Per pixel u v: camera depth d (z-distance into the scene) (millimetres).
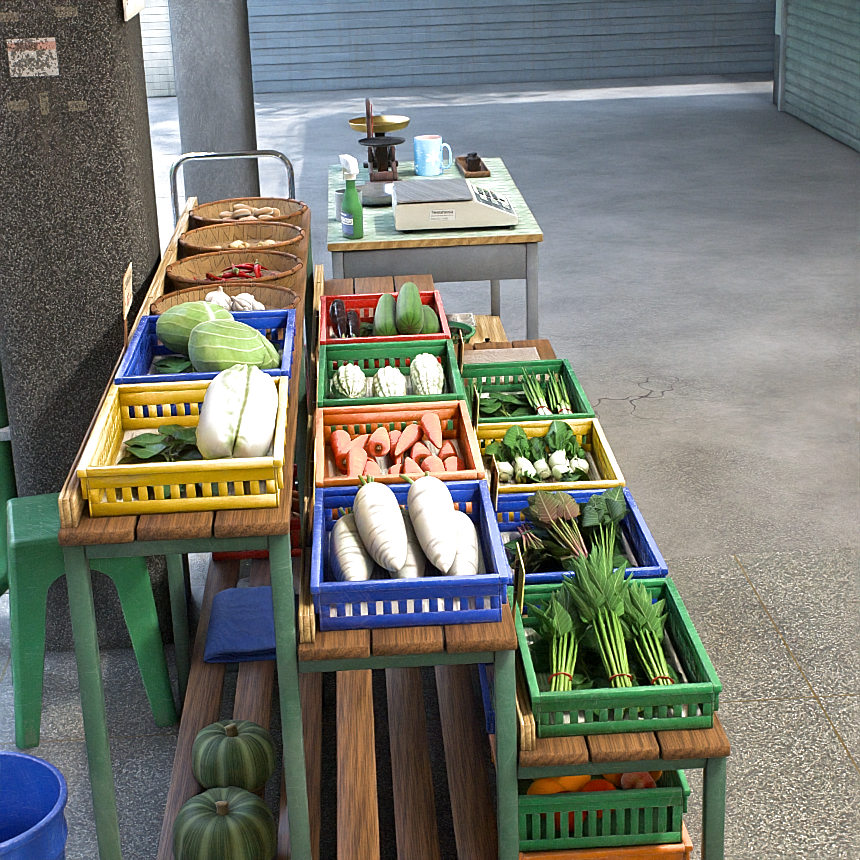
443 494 2604
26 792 2766
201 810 2786
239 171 8072
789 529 4517
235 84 7935
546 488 3304
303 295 3529
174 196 5605
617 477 3329
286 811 2998
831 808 3203
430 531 2524
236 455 2381
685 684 2494
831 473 4908
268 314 3103
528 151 10416
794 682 3690
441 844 3133
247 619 3712
